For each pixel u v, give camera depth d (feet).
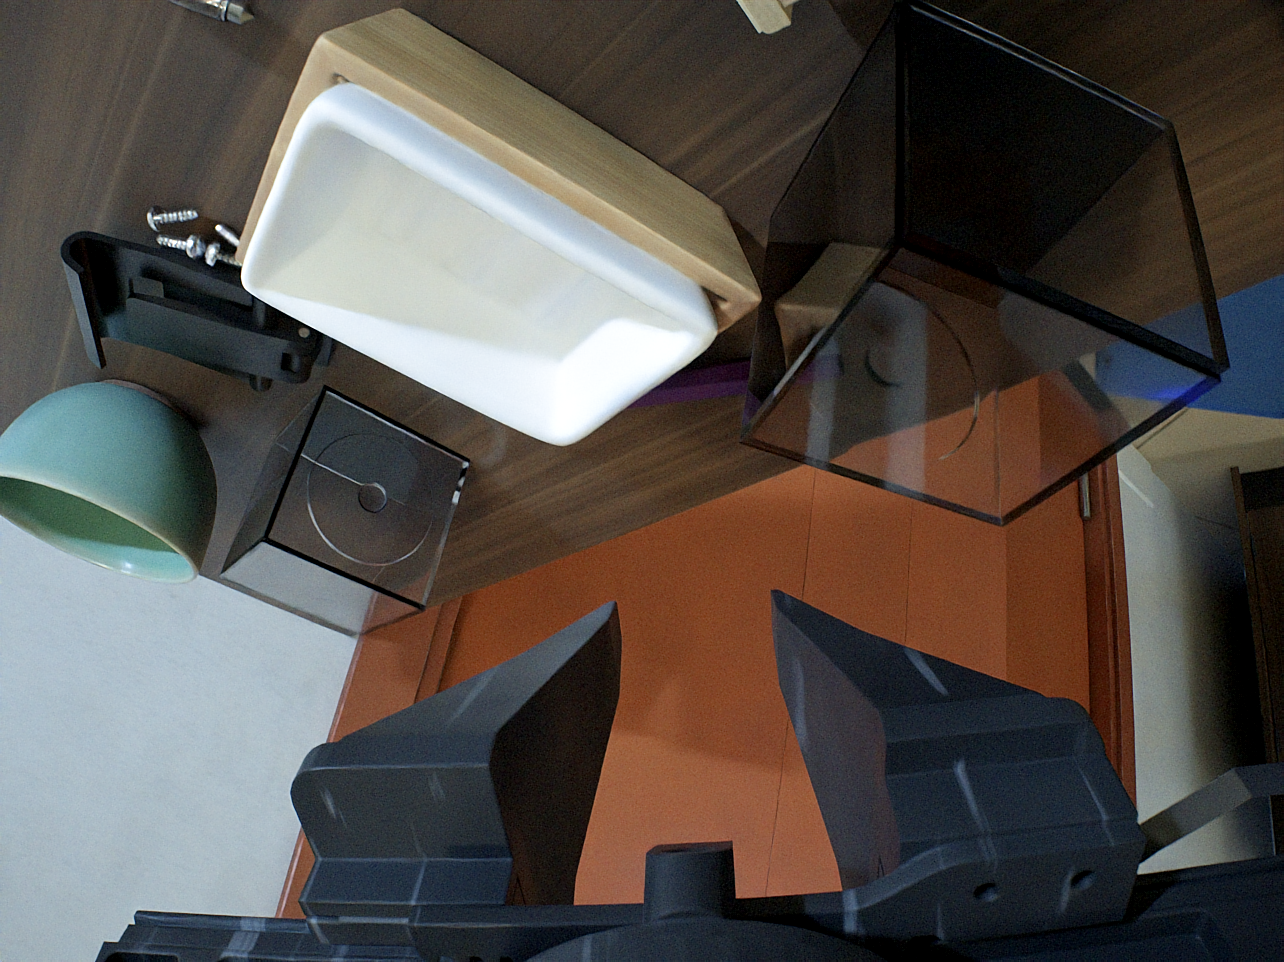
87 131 0.869
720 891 0.294
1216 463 6.585
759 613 3.157
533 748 0.419
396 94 0.622
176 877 1.986
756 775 2.902
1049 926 0.326
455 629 2.817
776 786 2.905
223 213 0.956
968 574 3.503
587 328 0.886
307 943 0.375
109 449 1.214
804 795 2.919
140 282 1.103
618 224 0.704
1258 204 0.687
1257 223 0.704
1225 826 6.082
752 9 0.502
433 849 0.379
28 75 0.808
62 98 0.831
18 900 1.762
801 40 0.657
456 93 0.648
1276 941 0.314
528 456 1.324
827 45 0.656
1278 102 0.603
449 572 1.820
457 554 1.723
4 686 1.871
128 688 2.047
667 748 2.855
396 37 0.645
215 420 1.415
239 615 2.276
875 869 0.383
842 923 0.327
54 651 1.962
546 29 0.689
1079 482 6.070
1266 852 6.551
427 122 0.641
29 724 1.882
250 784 2.166
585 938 0.290
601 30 0.682
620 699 2.879
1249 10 0.550
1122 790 0.324
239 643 2.255
